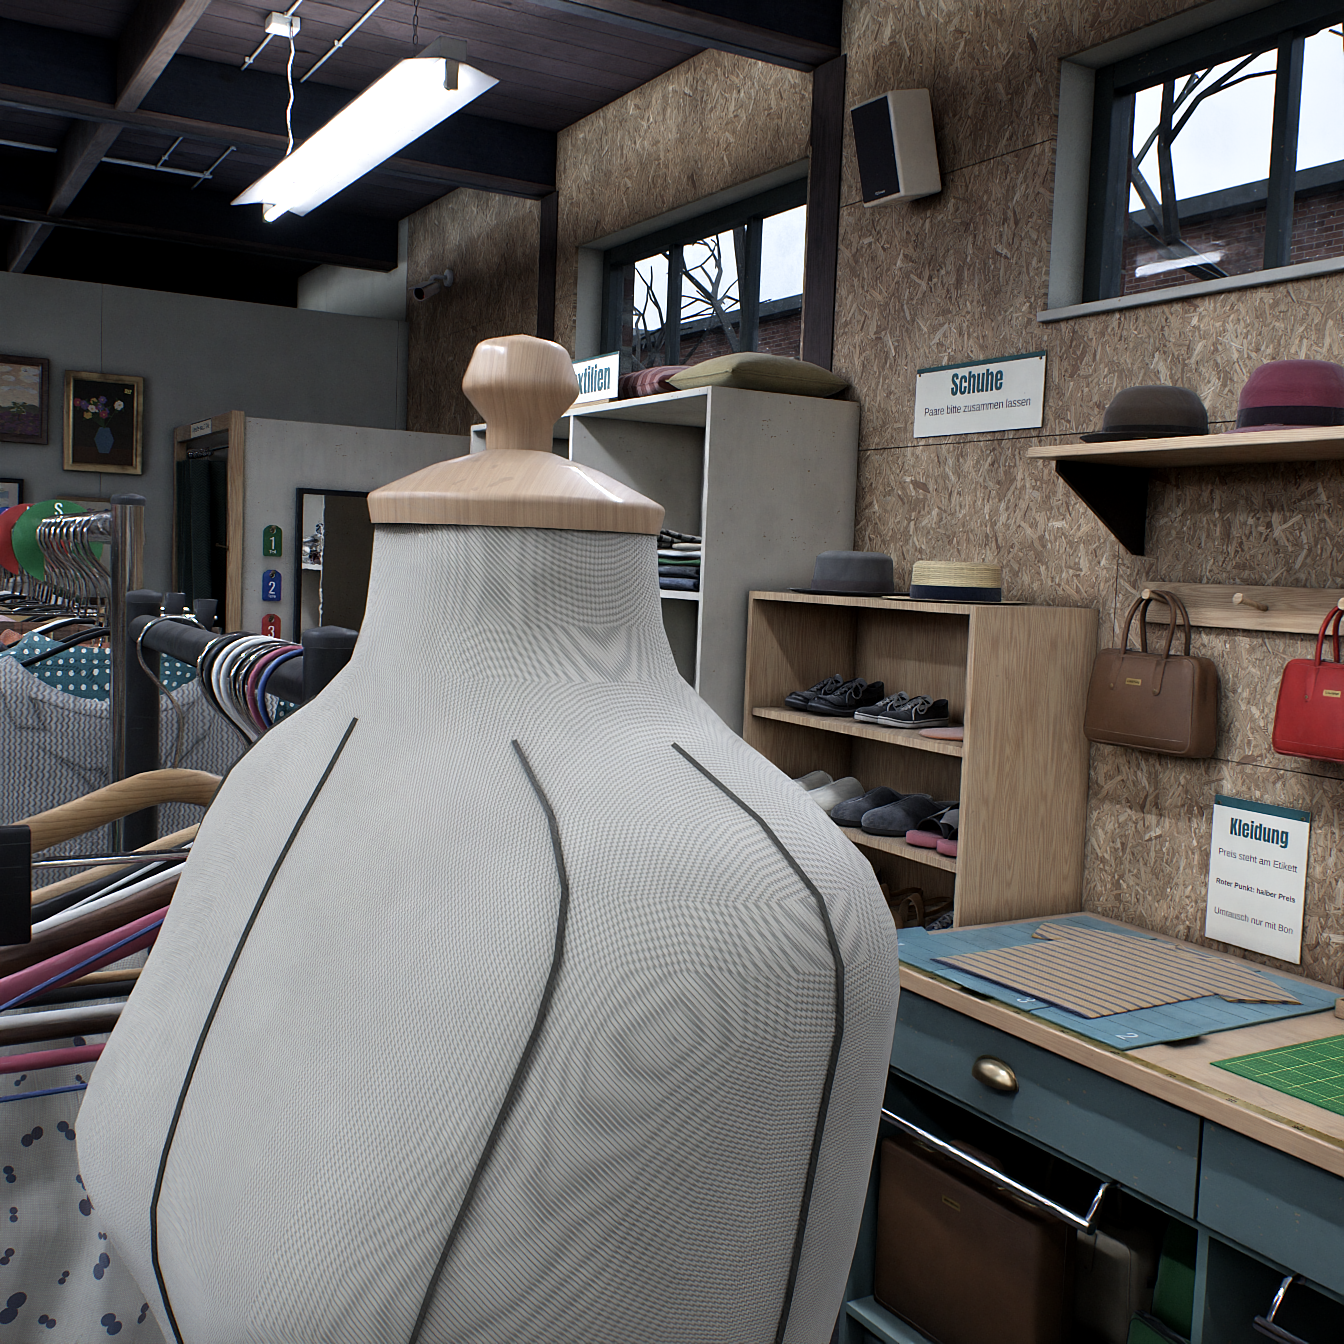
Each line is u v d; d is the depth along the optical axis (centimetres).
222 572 579.9
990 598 295.0
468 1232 37.9
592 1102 37.7
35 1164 102.4
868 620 353.0
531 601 46.6
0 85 418.8
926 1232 252.3
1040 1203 211.4
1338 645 239.6
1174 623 263.9
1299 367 226.3
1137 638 281.4
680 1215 38.3
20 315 563.3
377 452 535.0
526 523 46.5
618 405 375.5
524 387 49.2
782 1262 40.3
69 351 573.4
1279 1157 182.2
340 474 528.6
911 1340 252.4
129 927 73.0
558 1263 37.9
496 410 50.0
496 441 50.4
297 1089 41.1
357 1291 38.1
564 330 504.6
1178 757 272.8
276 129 459.8
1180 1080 194.6
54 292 568.8
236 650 80.9
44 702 124.8
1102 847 289.4
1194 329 269.3
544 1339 38.1
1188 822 270.8
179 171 580.0
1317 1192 177.6
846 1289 264.6
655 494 414.4
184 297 593.8
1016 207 310.1
